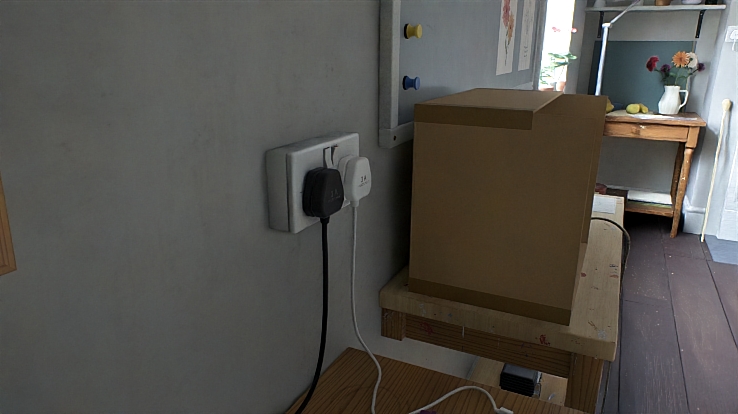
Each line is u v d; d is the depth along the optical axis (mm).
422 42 844
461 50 1044
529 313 775
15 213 315
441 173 777
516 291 775
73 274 356
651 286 2624
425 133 771
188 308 462
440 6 898
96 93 353
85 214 358
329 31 612
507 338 806
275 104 536
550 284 750
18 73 306
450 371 1404
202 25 431
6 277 316
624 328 2228
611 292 860
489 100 827
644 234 3356
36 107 318
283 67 540
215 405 514
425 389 676
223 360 516
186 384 472
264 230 549
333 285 710
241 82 485
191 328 468
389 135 765
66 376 362
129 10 367
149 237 411
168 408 456
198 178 451
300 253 621
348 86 672
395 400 654
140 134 390
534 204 729
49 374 350
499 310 795
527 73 1765
